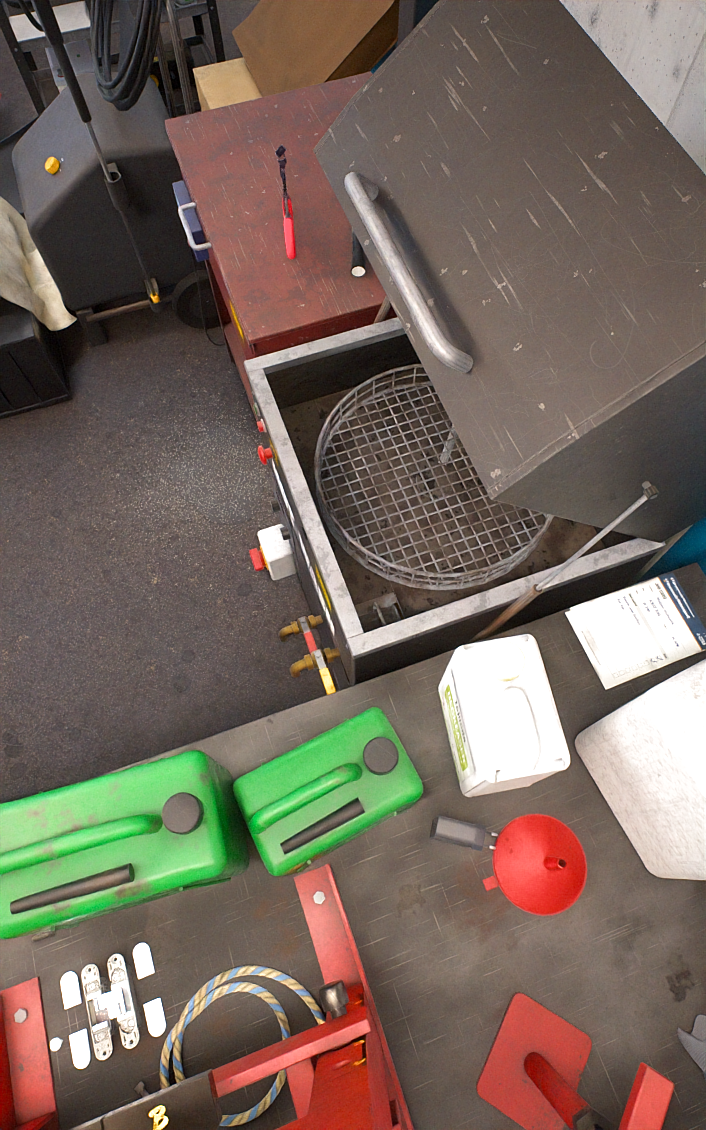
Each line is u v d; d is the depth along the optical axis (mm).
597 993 983
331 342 1422
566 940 1010
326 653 1430
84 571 2157
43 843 813
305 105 1729
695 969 993
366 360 1502
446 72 894
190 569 2156
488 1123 923
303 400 1550
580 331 740
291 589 2125
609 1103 931
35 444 2353
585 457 777
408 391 1512
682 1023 967
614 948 1005
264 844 908
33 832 860
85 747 1936
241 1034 967
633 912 1024
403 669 1180
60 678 2018
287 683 2005
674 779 837
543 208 785
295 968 1000
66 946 1015
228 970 993
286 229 1445
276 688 1999
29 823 864
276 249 1525
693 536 1503
